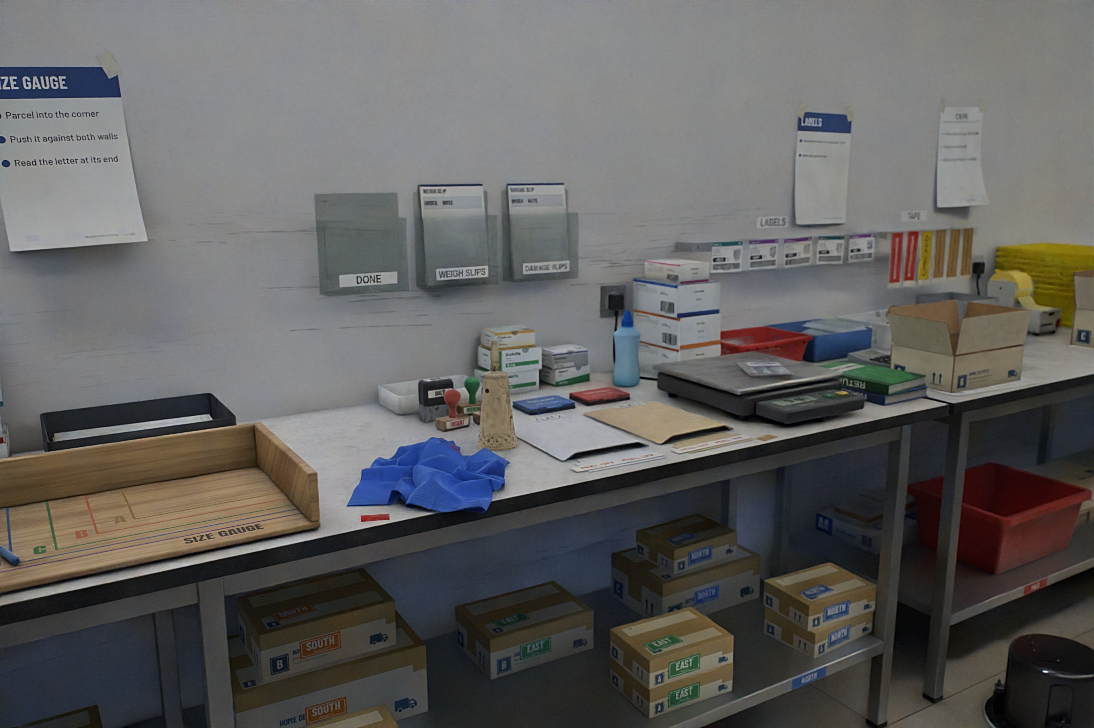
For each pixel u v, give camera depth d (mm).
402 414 1845
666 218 2272
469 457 1516
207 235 1714
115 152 1605
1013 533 2307
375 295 1909
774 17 2336
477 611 1956
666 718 1727
